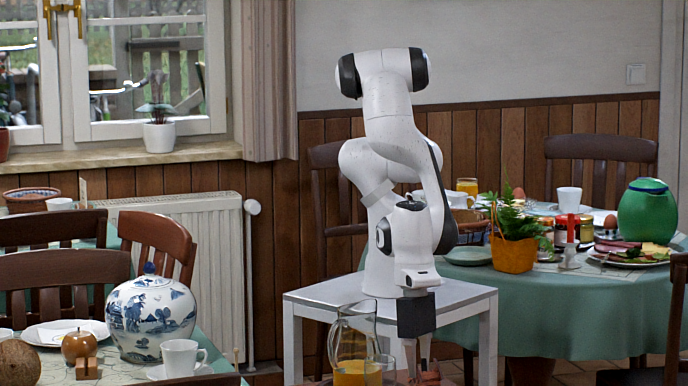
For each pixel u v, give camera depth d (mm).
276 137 5396
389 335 3657
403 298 3317
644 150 5343
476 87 5707
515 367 4593
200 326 5381
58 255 3769
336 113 5539
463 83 5687
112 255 3790
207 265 5348
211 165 5425
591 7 5800
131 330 3339
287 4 5314
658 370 4212
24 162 5215
